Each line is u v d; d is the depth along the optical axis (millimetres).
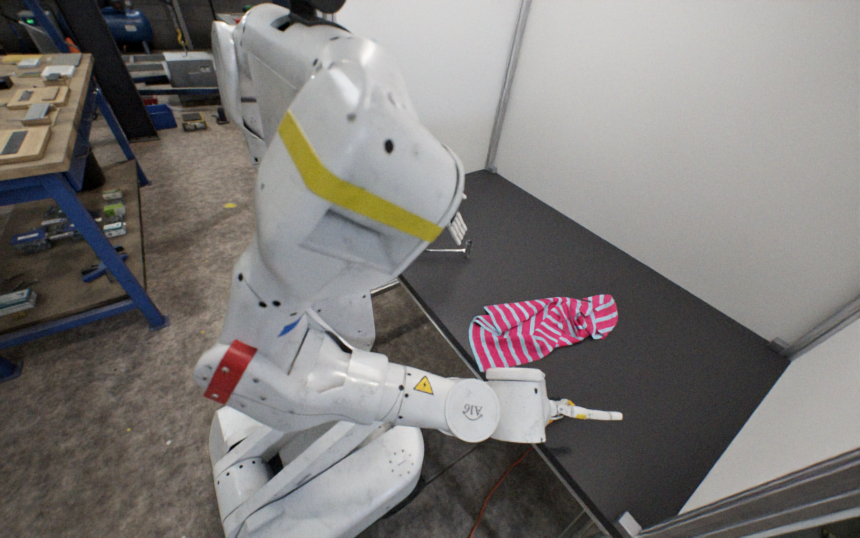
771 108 793
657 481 650
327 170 212
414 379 429
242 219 2437
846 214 749
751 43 786
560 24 1141
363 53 281
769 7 746
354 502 892
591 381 804
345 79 223
